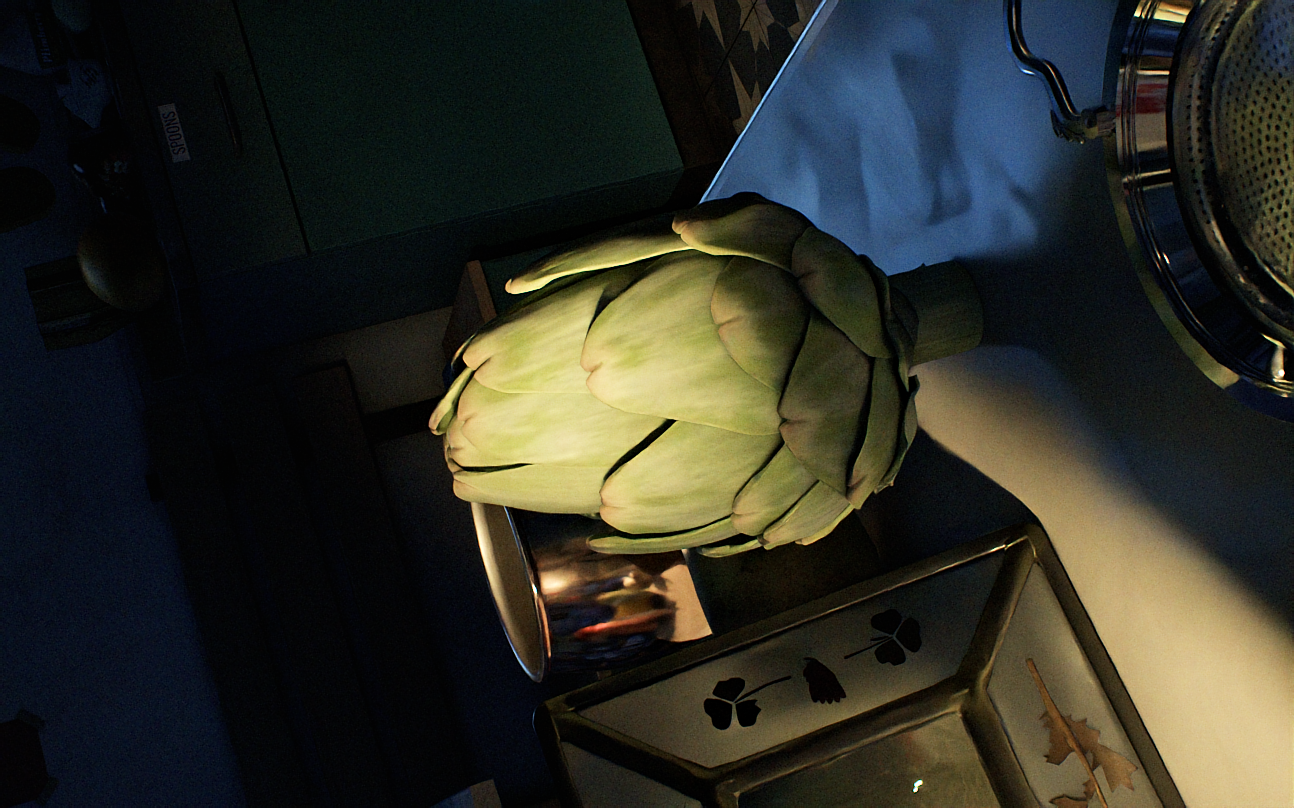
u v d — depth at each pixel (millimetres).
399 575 2696
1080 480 385
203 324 2569
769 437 367
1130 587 376
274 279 2479
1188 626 358
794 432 362
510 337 369
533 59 2574
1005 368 404
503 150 2523
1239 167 302
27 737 2572
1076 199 356
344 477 2720
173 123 2431
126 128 2559
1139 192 315
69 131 2835
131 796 2581
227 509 2671
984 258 400
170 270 2370
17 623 2615
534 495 376
